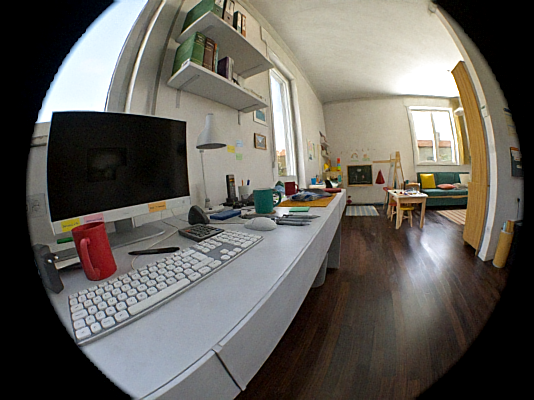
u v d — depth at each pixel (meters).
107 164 0.327
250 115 1.321
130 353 0.066
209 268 0.251
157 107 0.618
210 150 0.955
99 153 0.299
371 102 3.779
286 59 2.057
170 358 0.081
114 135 0.337
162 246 0.356
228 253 0.309
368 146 4.041
